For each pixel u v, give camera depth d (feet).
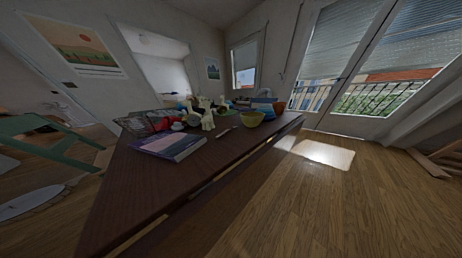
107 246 0.293
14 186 2.662
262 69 5.949
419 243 1.446
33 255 1.465
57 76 3.377
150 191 0.447
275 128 1.156
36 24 2.845
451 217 1.717
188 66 8.234
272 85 6.030
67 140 1.569
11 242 1.608
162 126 1.196
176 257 0.491
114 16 3.597
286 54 4.804
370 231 1.585
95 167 1.526
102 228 0.326
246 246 1.477
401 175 2.568
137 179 0.514
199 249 0.723
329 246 1.448
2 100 6.174
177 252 0.472
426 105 3.086
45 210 2.056
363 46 3.235
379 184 2.350
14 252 1.501
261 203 2.040
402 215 1.768
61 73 3.402
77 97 3.798
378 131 3.958
